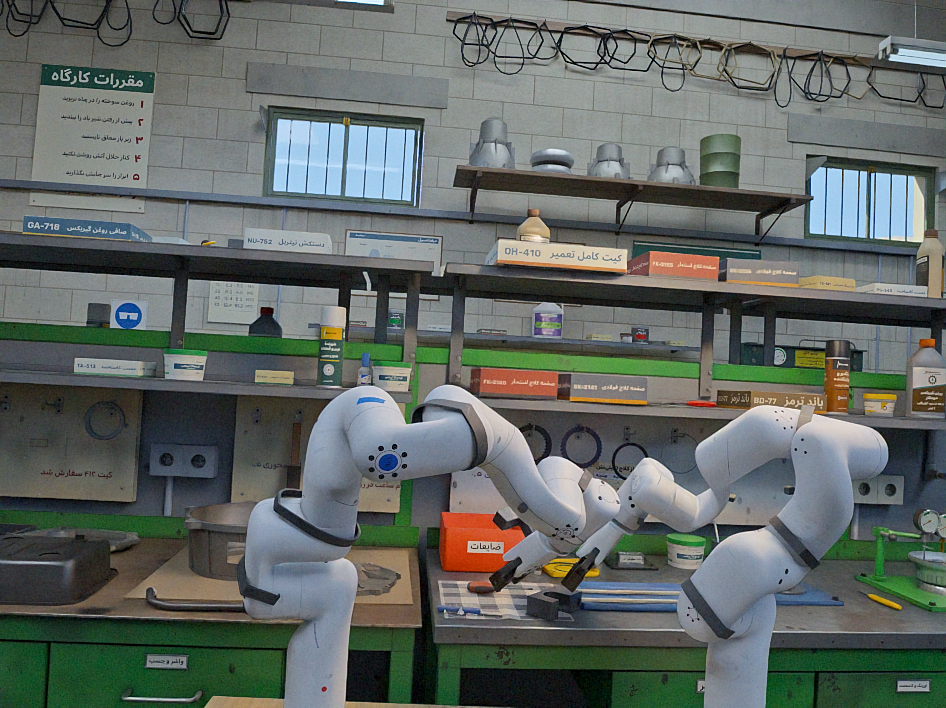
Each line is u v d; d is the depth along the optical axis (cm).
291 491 106.7
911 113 483.2
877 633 143.0
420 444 93.7
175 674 131.2
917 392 198.7
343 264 178.3
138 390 189.2
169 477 190.2
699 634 106.7
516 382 177.0
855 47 480.8
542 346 452.9
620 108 463.2
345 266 194.6
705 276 189.5
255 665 132.7
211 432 194.1
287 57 443.6
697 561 189.2
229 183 437.6
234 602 141.0
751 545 101.5
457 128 452.4
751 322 466.8
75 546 146.4
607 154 426.6
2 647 128.4
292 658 107.1
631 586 166.5
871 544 209.5
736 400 189.9
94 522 188.8
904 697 144.7
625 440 201.3
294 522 101.0
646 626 140.2
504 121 455.5
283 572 106.2
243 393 171.0
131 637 130.3
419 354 199.8
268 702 126.9
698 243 465.1
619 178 415.1
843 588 176.2
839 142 476.3
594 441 200.6
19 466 185.6
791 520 103.4
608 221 459.8
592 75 462.1
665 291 208.7
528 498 107.3
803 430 101.4
